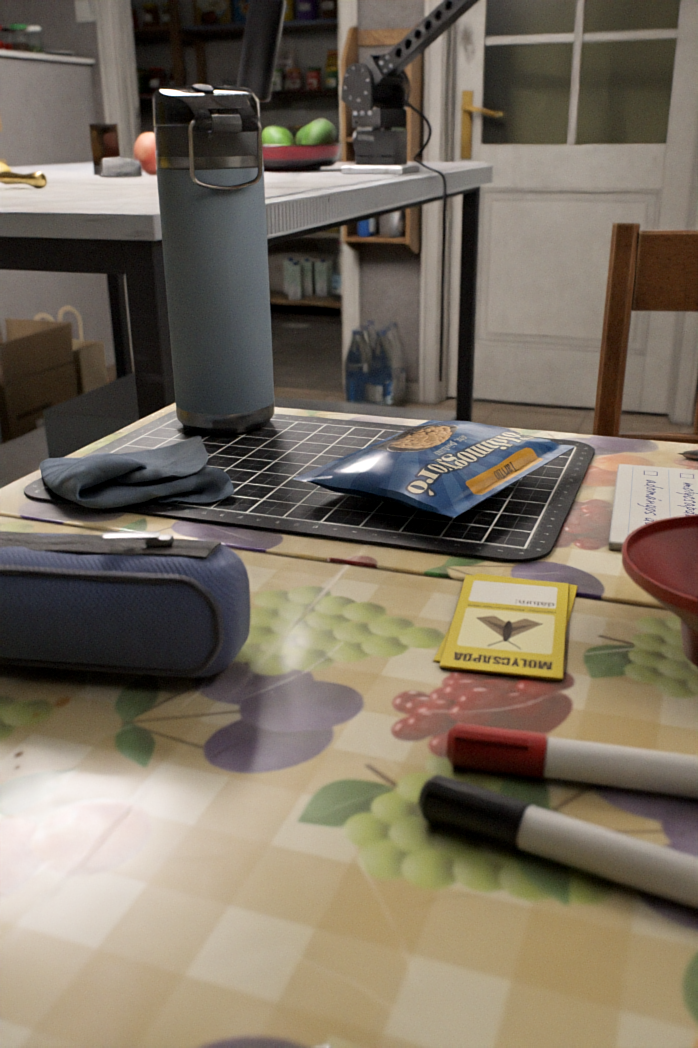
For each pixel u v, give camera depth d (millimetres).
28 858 335
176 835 345
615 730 402
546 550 567
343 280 3715
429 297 3613
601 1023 271
